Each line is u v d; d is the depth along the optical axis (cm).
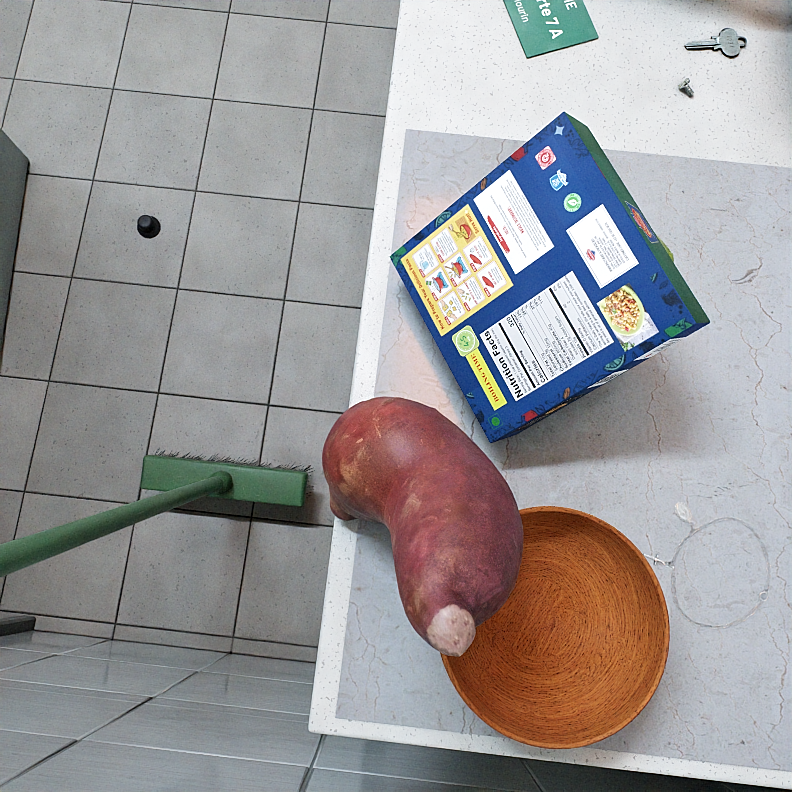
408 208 48.2
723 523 43.8
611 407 45.3
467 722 41.3
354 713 41.4
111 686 86.1
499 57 50.7
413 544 30.2
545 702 39.4
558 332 38.9
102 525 69.0
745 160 49.1
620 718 36.7
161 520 127.6
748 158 49.1
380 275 47.2
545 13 51.3
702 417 45.2
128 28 149.2
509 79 50.4
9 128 144.2
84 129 144.2
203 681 95.5
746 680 41.8
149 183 141.7
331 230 139.7
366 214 140.4
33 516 127.7
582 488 44.2
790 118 49.8
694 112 49.9
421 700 41.5
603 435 44.9
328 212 140.5
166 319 135.7
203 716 76.5
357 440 36.5
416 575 29.0
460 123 49.6
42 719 68.3
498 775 66.8
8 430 131.0
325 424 131.5
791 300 46.9
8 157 134.4
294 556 126.4
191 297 136.6
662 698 41.6
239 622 124.0
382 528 43.6
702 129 49.6
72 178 142.1
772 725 41.3
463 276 41.6
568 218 38.0
